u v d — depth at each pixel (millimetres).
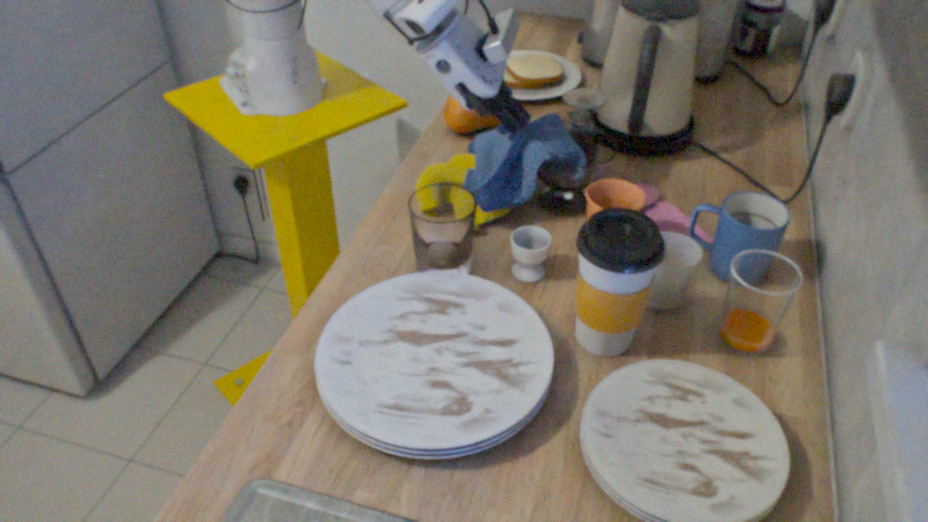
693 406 780
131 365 2058
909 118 739
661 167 1171
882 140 815
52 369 1874
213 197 2312
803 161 1187
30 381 1952
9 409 1938
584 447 734
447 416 762
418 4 882
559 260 994
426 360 822
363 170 2068
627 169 1165
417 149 1206
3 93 1503
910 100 747
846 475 709
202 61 2002
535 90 1351
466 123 1204
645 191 1107
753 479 707
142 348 2107
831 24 1175
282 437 771
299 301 1738
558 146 1024
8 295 1721
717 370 846
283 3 1283
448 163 1089
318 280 1684
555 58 1434
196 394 1981
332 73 1527
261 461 748
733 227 908
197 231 2253
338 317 856
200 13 1909
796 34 1513
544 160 995
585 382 831
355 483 730
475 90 946
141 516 1706
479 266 983
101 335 1930
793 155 1201
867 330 735
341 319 855
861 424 697
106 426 1899
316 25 1830
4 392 1981
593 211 950
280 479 732
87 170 1768
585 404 767
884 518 598
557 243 1021
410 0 894
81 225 1784
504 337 849
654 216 1063
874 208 793
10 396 1971
